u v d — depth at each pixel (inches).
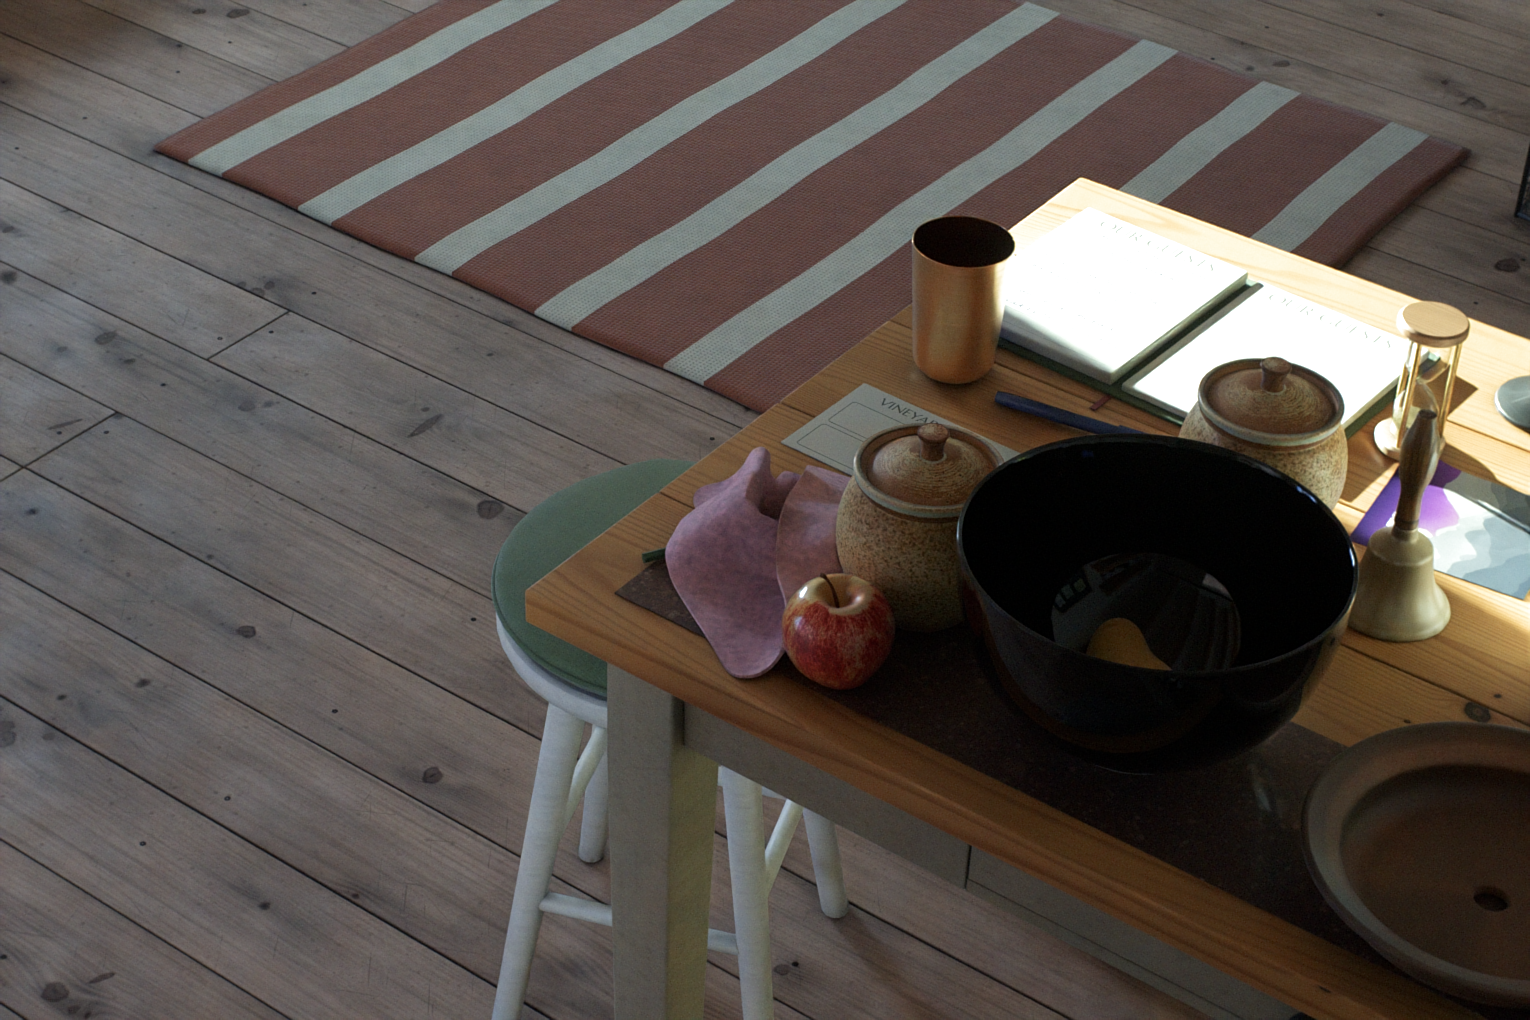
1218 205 152.77
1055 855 67.11
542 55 164.65
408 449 131.38
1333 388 76.14
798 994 103.52
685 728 76.72
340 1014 101.87
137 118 157.02
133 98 158.93
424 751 113.92
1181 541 72.70
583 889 107.66
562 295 142.48
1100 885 66.63
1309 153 158.00
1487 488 80.22
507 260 145.12
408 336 139.44
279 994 102.58
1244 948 64.73
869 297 143.64
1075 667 64.64
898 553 71.47
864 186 153.13
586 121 158.15
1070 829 67.80
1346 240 149.85
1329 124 160.69
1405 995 63.63
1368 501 79.53
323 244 146.61
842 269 145.83
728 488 76.28
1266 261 90.34
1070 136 158.70
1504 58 169.24
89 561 123.51
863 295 143.78
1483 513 79.20
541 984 103.43
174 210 148.80
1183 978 69.29
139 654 118.32
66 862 107.86
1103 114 161.02
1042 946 105.97
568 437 132.70
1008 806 68.41
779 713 70.99
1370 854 66.84
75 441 130.97
